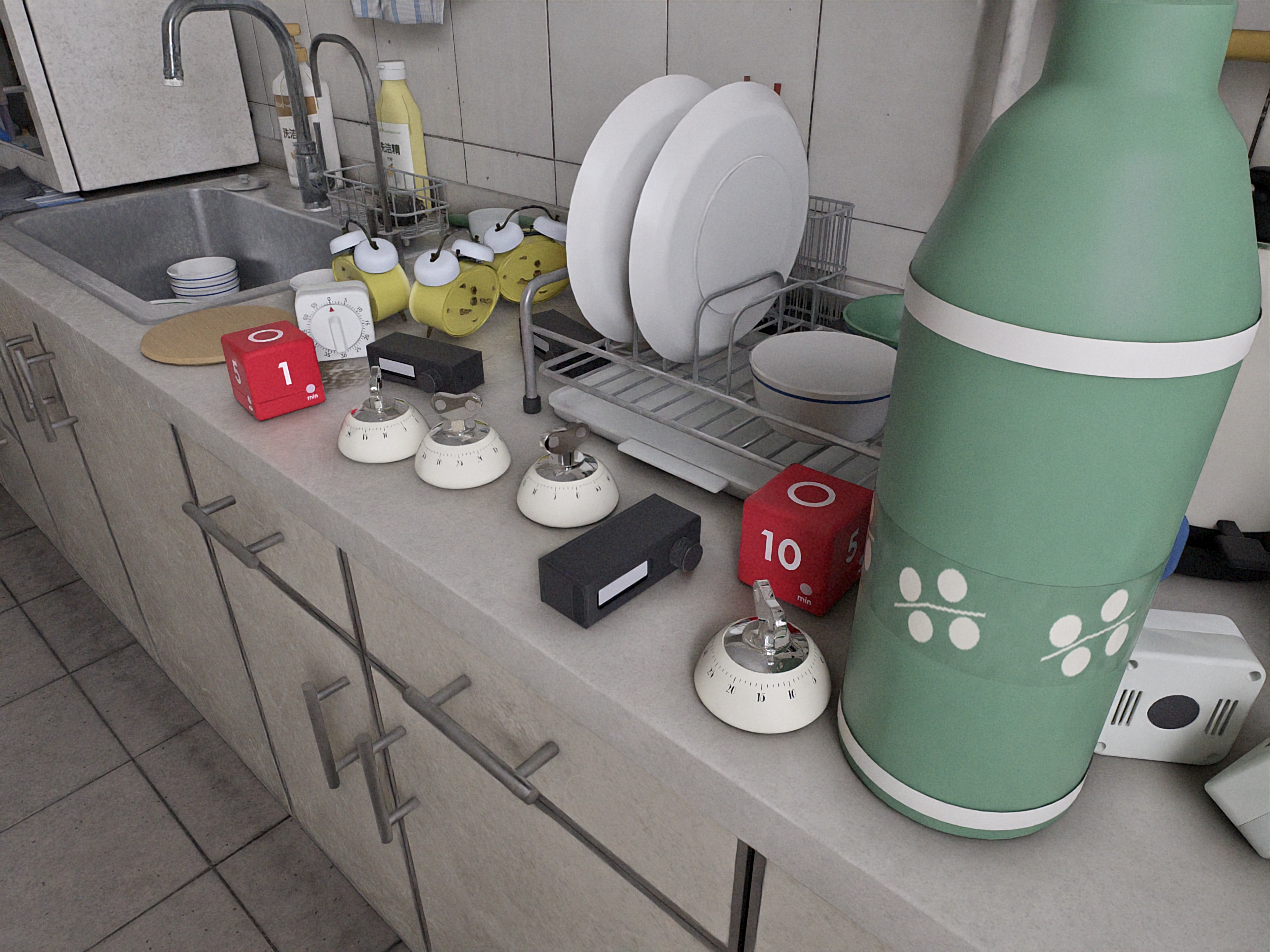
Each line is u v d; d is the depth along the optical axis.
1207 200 0.268
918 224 0.886
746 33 0.934
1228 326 0.279
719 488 0.644
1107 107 0.271
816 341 0.677
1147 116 0.267
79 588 1.858
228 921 1.214
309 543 0.771
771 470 0.690
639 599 0.557
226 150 1.619
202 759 1.462
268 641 0.981
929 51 0.814
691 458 0.676
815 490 0.547
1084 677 0.350
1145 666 0.413
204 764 1.452
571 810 0.618
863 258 0.942
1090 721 0.372
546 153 1.210
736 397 0.804
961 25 0.786
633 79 1.060
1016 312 0.286
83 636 1.726
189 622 1.219
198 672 1.307
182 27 1.494
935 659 0.363
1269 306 0.507
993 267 0.291
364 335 0.880
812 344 0.678
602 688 0.490
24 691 1.595
